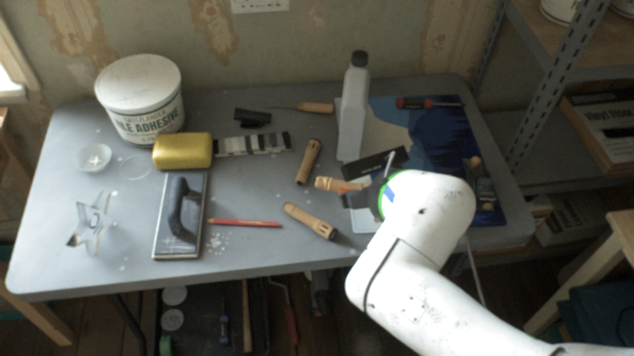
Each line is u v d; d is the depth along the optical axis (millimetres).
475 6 1358
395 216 676
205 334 1729
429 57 1481
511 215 1163
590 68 1101
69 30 1231
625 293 1336
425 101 1369
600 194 2039
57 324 1590
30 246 1071
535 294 1868
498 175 1241
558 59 1086
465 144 1304
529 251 1873
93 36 1255
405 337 608
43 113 1429
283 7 1235
